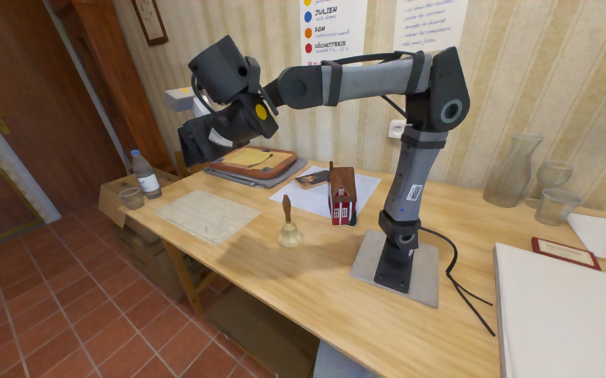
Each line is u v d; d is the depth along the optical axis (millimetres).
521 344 373
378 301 489
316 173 1050
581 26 585
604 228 626
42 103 2089
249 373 1029
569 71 629
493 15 659
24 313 1385
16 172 2026
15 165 2010
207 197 952
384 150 1019
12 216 2106
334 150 1163
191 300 1201
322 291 520
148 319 1294
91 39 1557
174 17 1365
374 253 598
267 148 1294
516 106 718
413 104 397
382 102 933
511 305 431
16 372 1100
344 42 909
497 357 384
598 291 443
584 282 462
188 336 1194
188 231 754
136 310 1350
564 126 680
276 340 1037
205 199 938
